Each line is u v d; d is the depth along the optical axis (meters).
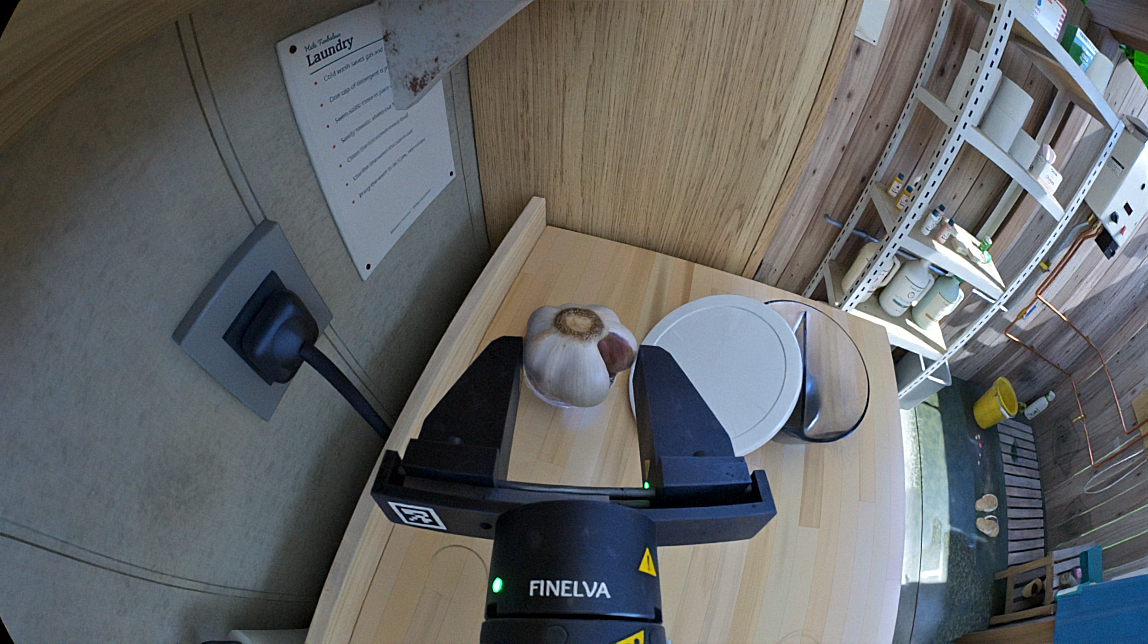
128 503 0.102
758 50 0.309
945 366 1.248
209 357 0.177
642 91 0.392
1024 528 0.923
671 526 0.124
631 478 0.370
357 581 0.258
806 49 0.287
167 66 0.084
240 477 0.230
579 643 0.074
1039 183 0.486
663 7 0.303
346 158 0.284
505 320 0.473
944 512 1.098
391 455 0.130
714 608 0.291
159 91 0.087
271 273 0.222
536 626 0.078
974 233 0.944
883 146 0.917
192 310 0.165
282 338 0.211
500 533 0.111
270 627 0.238
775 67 0.317
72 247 0.059
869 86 0.793
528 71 0.404
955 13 0.450
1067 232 0.640
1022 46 0.333
